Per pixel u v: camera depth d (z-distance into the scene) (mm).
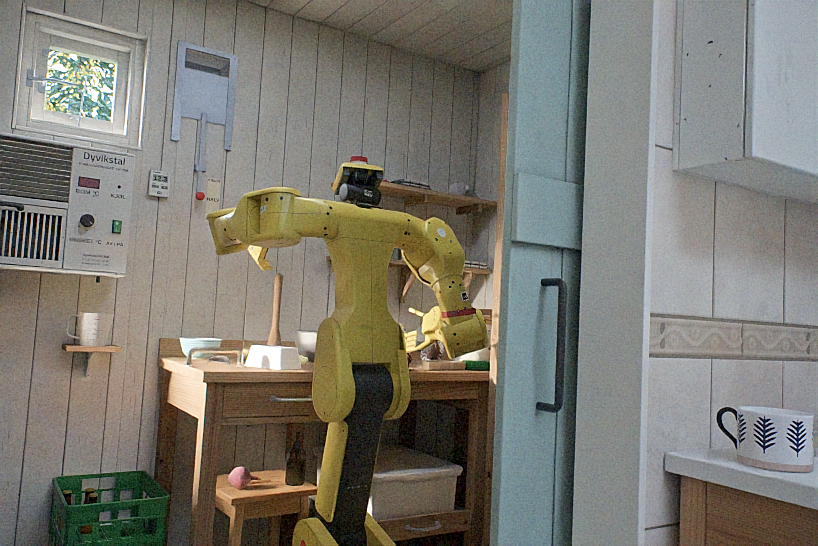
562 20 1161
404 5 2743
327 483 1795
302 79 2909
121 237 2303
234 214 1802
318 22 2946
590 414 1078
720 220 1131
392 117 3147
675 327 1060
